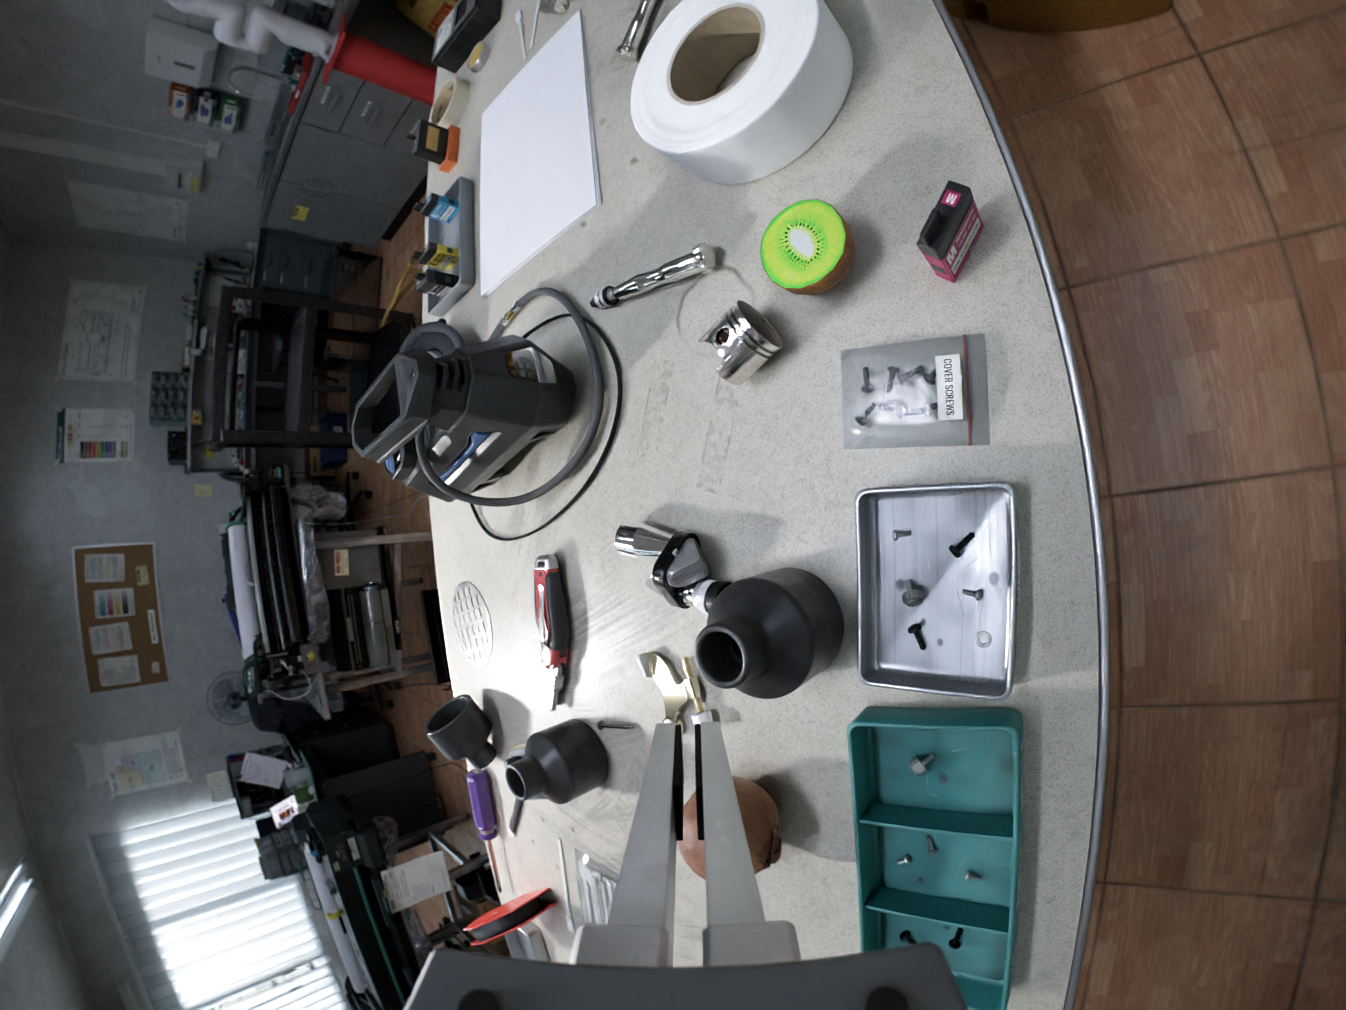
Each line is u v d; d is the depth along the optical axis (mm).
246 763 2632
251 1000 2596
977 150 226
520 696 540
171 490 3065
